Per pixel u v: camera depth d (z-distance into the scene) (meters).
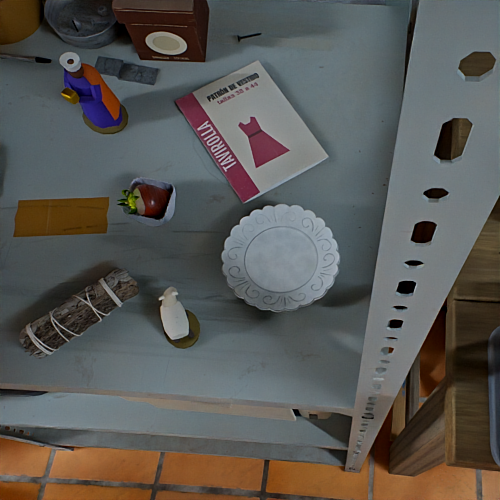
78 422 0.887
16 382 0.556
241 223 0.587
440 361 1.382
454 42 0.118
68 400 0.900
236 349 0.564
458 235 0.192
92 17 0.721
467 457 0.445
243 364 0.558
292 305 0.552
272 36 0.711
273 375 0.554
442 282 0.231
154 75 0.688
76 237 0.613
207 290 0.588
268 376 0.553
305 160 0.637
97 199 0.629
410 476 1.285
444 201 0.173
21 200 0.630
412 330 0.293
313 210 0.622
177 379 0.554
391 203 0.176
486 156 0.151
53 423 0.887
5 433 1.120
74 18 0.709
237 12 0.725
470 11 0.111
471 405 0.460
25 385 0.560
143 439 1.202
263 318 0.576
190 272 0.596
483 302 0.493
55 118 0.669
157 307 0.582
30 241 0.612
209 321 0.576
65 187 0.636
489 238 0.515
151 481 1.292
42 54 0.703
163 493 1.282
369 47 0.703
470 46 0.118
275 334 0.569
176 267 0.599
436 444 0.726
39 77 0.690
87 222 0.619
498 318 0.487
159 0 0.632
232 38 0.711
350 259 0.599
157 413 0.889
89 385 0.554
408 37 0.793
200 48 0.679
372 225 0.614
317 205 0.624
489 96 0.131
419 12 0.112
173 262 0.601
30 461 1.315
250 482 1.286
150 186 0.596
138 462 1.308
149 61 0.699
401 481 1.281
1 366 0.562
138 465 1.305
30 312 0.582
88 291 0.556
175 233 0.614
